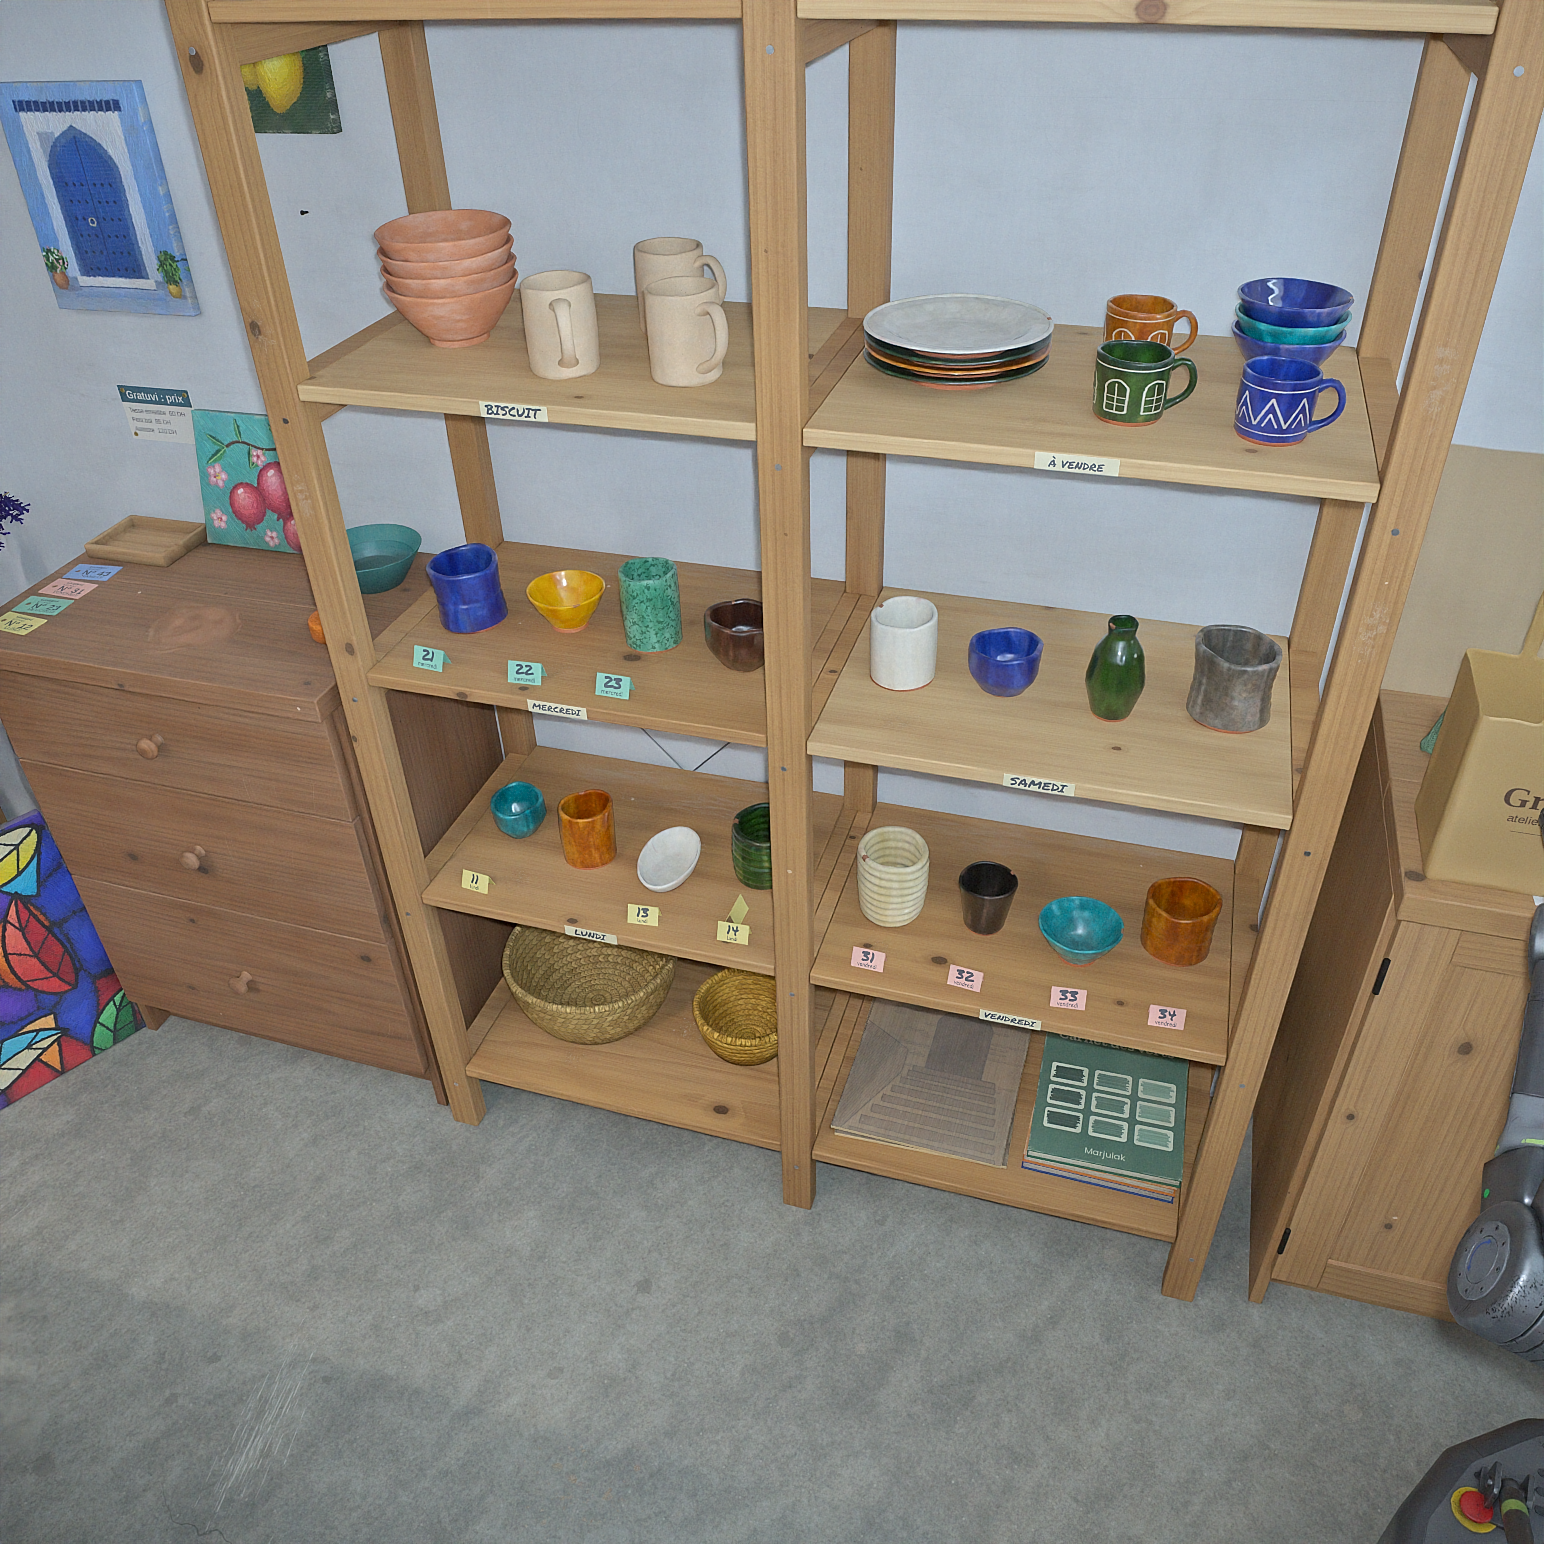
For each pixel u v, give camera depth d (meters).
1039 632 1.603
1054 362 1.344
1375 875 1.438
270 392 1.366
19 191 1.766
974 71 1.335
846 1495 1.597
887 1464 1.627
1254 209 1.331
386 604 1.791
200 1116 2.105
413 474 1.846
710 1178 1.987
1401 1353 1.721
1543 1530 1.299
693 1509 1.588
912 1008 2.056
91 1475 1.632
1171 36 1.263
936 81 1.351
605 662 1.573
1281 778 1.350
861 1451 1.641
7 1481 1.626
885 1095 1.917
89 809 1.902
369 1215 1.946
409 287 1.366
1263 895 1.828
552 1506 1.595
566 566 1.780
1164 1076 1.884
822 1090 1.943
